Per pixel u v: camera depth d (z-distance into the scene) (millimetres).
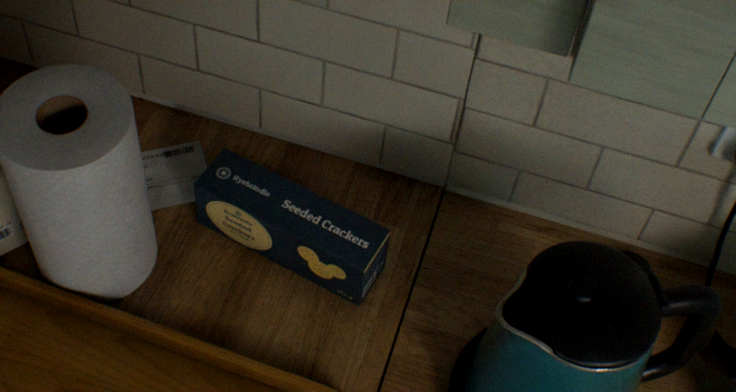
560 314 786
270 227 1005
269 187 1026
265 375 940
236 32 1047
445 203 1119
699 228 1056
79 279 965
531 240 1096
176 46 1095
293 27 1014
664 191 1029
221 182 1025
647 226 1080
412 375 983
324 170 1136
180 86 1148
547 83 964
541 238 1099
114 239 933
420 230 1094
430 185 1134
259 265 1050
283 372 939
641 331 782
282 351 989
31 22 1143
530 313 968
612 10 462
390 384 976
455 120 1046
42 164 829
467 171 1104
